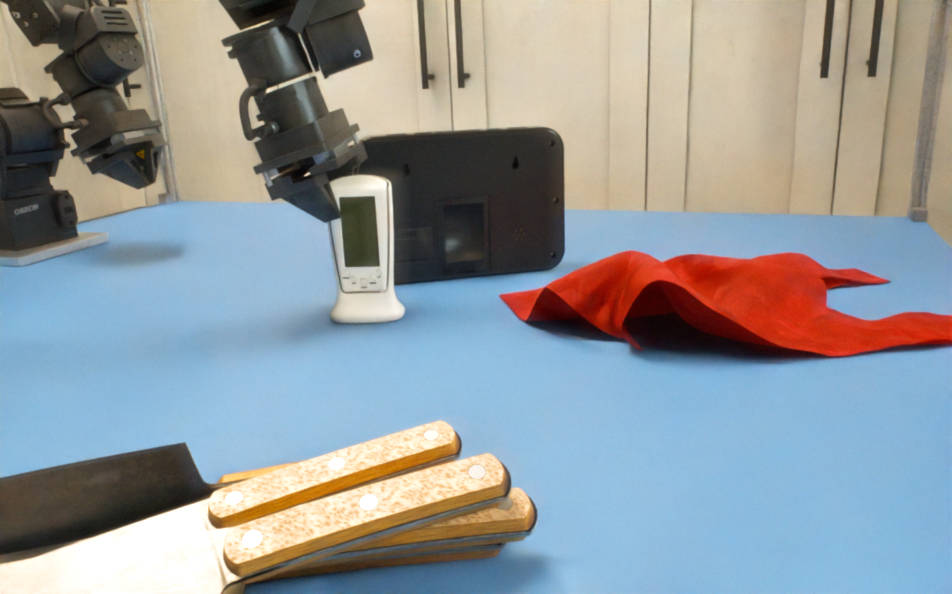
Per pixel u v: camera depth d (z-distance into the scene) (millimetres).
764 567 364
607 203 1405
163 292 861
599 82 1345
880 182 1268
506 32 1365
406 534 352
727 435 492
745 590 349
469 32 1375
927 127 1053
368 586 361
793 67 1253
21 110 1011
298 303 802
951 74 1195
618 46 1312
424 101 1436
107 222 1286
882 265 863
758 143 1302
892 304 731
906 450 465
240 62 662
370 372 614
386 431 514
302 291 845
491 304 775
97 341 709
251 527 331
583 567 369
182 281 904
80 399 583
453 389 576
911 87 1215
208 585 319
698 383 571
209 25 1521
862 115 1239
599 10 1310
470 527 355
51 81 1664
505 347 657
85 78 928
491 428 513
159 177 1650
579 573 365
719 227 1082
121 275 941
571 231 1091
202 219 1282
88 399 582
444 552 372
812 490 427
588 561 373
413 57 1425
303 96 668
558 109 1379
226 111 1567
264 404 562
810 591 347
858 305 732
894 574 356
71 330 743
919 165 1066
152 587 318
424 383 589
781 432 493
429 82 1422
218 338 706
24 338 725
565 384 578
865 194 1272
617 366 608
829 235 1012
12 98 1025
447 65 1404
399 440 401
